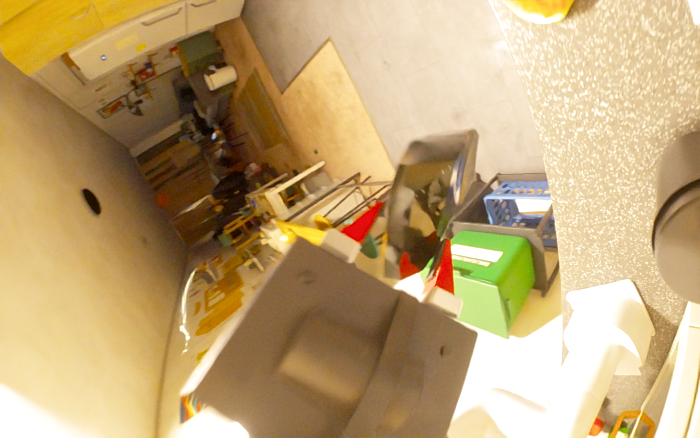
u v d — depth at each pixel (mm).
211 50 3233
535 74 269
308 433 83
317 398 88
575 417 219
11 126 1021
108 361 1147
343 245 140
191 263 5001
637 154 215
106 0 1087
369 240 1611
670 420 122
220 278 3161
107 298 1577
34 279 870
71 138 2189
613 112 217
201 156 6459
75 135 2348
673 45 126
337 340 93
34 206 1115
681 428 107
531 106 297
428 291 144
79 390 775
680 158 144
